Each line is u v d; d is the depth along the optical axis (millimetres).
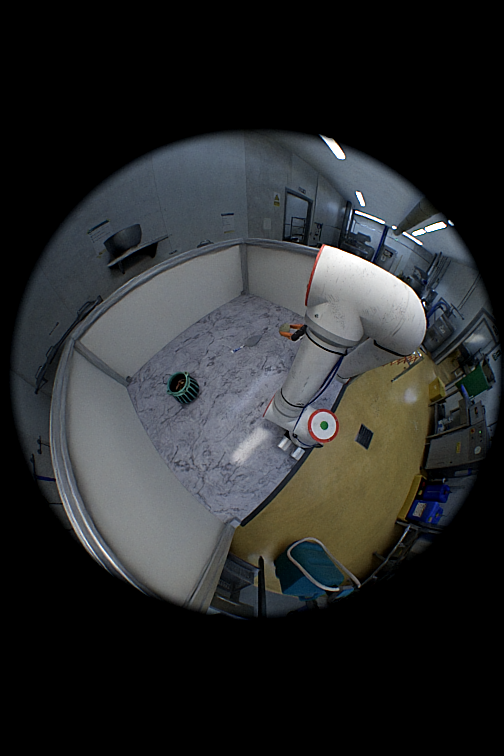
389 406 1355
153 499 266
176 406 693
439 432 759
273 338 925
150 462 434
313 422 402
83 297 462
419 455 886
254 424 649
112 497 140
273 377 776
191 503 399
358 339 182
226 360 840
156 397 718
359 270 112
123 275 695
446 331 1127
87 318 325
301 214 3061
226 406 697
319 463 1127
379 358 219
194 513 348
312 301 179
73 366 273
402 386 1489
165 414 667
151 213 444
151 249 701
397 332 120
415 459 880
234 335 947
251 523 831
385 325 128
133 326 628
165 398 716
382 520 574
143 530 126
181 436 611
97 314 369
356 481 962
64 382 172
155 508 236
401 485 760
